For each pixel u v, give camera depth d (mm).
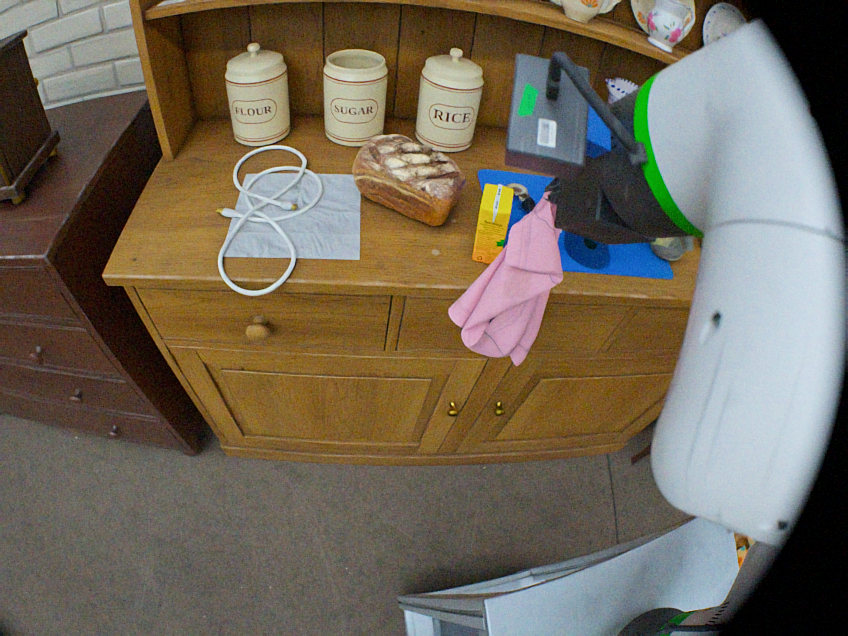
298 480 1293
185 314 723
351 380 890
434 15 694
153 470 1277
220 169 769
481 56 755
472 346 538
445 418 1032
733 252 113
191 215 695
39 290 616
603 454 1327
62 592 960
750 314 101
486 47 737
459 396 935
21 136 560
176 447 1204
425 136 802
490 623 360
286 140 825
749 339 99
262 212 697
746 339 101
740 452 94
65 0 624
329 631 1003
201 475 1283
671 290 624
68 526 1113
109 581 1023
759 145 99
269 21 710
